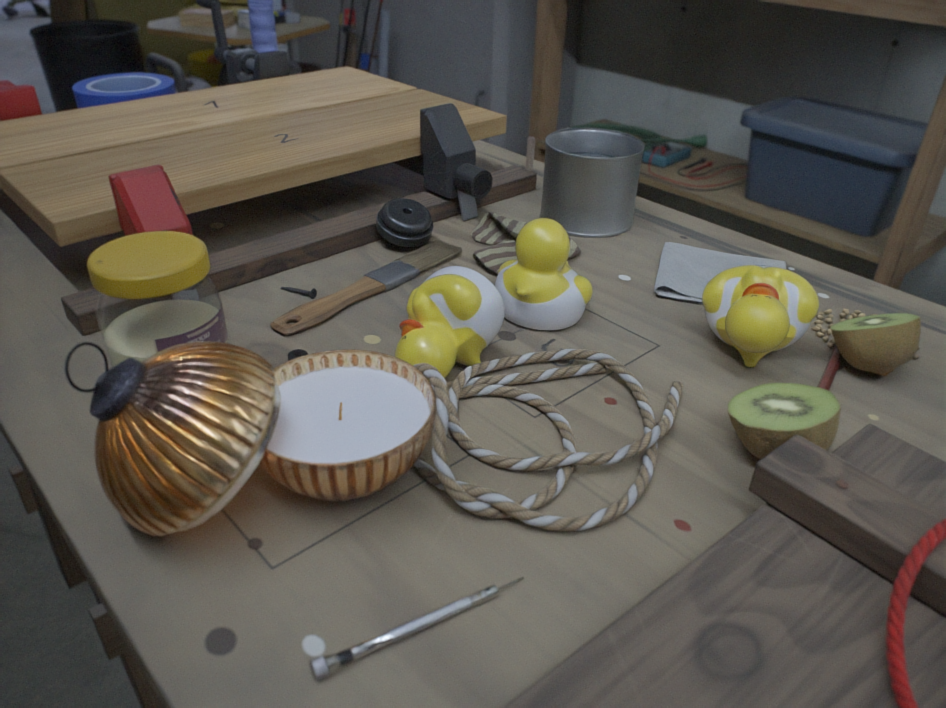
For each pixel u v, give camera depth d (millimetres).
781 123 1753
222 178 594
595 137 722
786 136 1753
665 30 2257
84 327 521
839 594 327
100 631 879
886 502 347
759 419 407
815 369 511
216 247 650
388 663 315
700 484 412
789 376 503
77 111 747
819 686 289
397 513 388
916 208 1567
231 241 661
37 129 694
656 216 732
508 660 317
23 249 638
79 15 2757
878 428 427
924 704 284
